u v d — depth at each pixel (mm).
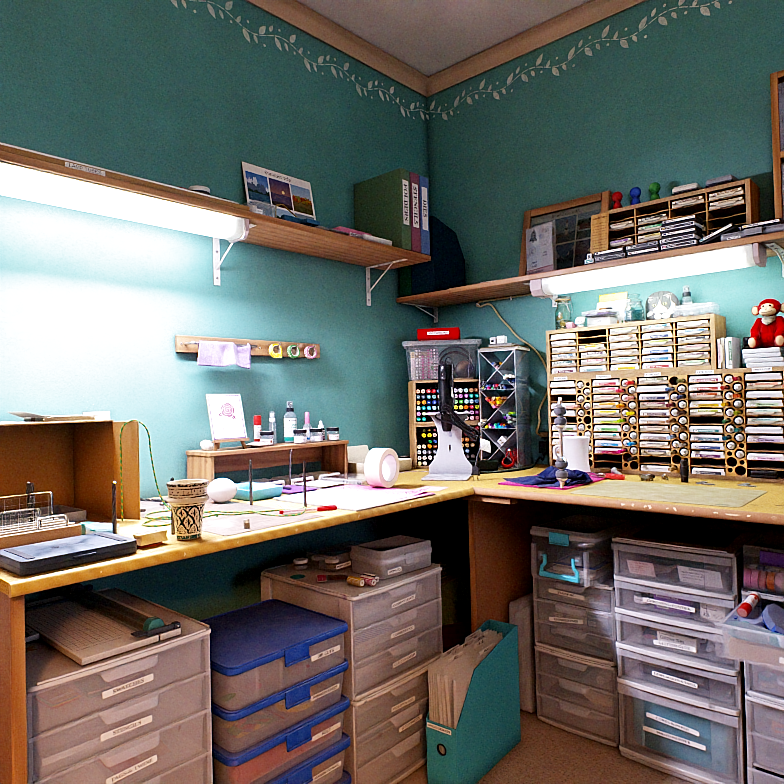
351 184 2407
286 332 2153
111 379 1706
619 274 1946
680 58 2051
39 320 1577
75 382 1636
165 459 1814
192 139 1909
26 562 974
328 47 2339
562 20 2296
